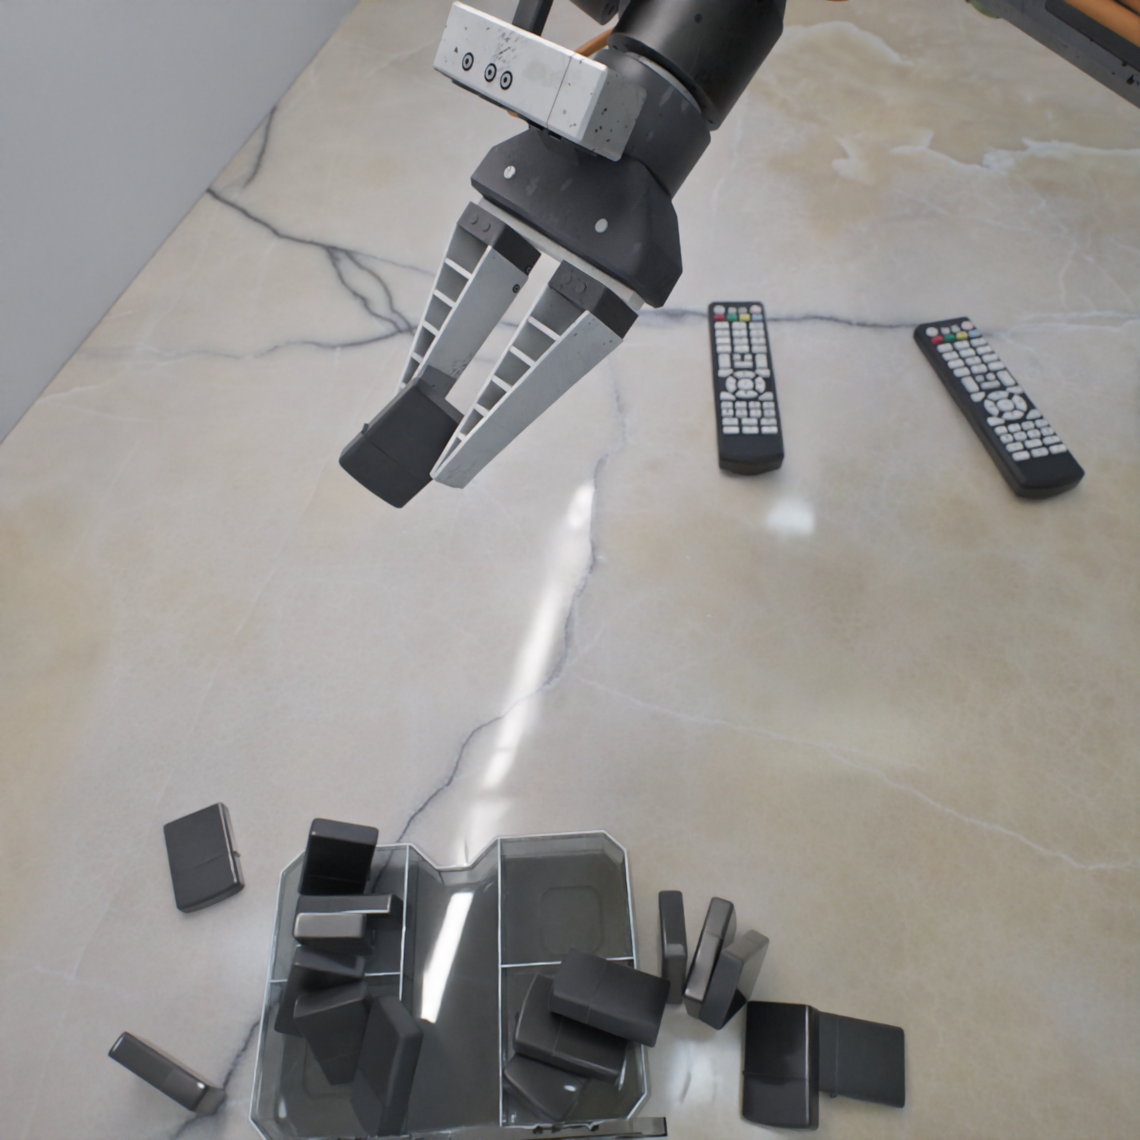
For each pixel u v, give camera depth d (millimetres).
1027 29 301
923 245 835
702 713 579
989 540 646
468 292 390
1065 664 588
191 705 598
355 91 1033
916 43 1042
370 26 1120
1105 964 487
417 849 504
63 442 739
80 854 544
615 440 715
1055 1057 463
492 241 384
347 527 677
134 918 522
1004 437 668
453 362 409
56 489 710
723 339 749
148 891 530
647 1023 420
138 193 840
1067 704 572
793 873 521
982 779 547
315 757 573
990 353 730
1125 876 512
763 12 341
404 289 831
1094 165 895
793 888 516
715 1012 436
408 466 402
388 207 904
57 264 763
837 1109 454
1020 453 658
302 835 545
